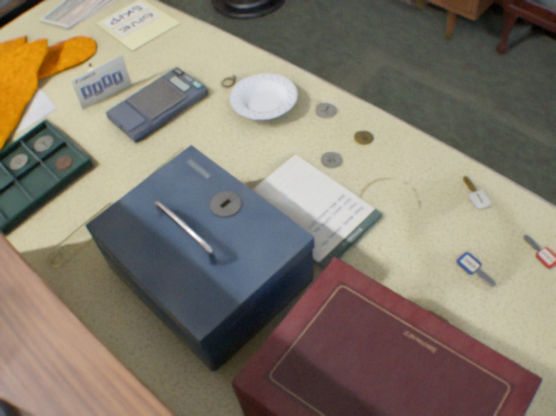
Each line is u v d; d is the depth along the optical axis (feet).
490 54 6.620
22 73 2.985
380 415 1.492
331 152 2.530
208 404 1.894
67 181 2.537
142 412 0.909
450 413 1.472
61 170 2.595
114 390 0.935
